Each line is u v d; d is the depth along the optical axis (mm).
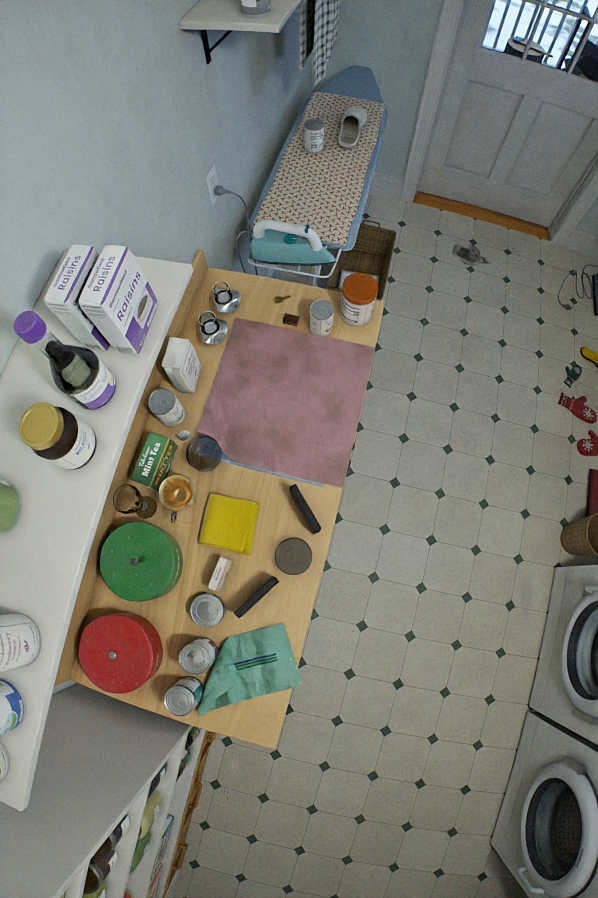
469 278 2437
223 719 1015
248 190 1585
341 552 2022
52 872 415
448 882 1557
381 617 1937
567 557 1994
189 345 1144
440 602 1951
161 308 667
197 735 1335
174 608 1094
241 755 1761
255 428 1225
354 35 1656
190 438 1220
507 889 1529
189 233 1209
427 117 1986
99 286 518
